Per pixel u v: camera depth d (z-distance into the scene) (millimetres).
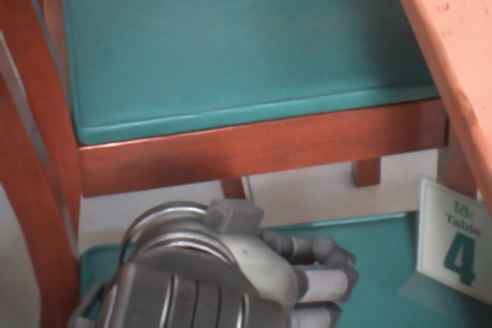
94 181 1190
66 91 1154
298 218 1706
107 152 1174
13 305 1597
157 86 1183
